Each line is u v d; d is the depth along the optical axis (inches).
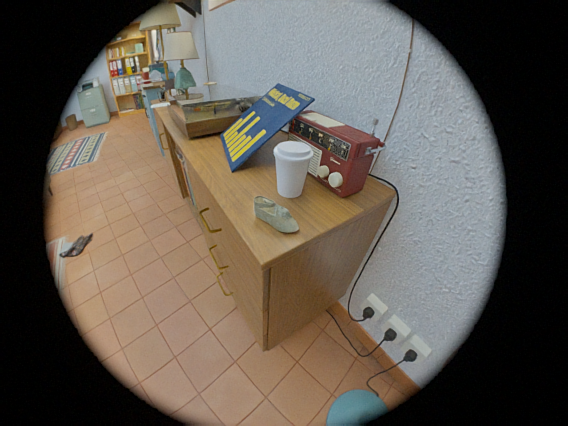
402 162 20.82
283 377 31.91
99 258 48.19
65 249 48.70
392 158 21.64
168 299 41.71
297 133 23.27
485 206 15.07
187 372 31.42
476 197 15.62
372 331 33.35
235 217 17.59
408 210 21.93
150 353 33.05
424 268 22.12
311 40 24.81
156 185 75.37
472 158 15.03
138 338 34.81
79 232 54.52
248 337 36.92
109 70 132.87
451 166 16.81
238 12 35.50
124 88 143.97
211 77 57.41
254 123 26.80
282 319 23.30
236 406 28.03
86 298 39.31
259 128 25.05
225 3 38.06
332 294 30.34
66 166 86.96
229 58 44.69
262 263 14.03
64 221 57.54
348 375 32.03
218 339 36.35
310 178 23.25
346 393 29.27
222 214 19.78
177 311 39.87
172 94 54.27
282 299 19.62
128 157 93.89
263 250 14.90
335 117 26.31
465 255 17.71
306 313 27.95
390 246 25.47
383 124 21.18
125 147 103.52
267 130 23.49
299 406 28.38
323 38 23.23
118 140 111.82
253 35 34.41
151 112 77.08
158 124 54.14
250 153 22.93
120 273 45.50
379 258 27.61
